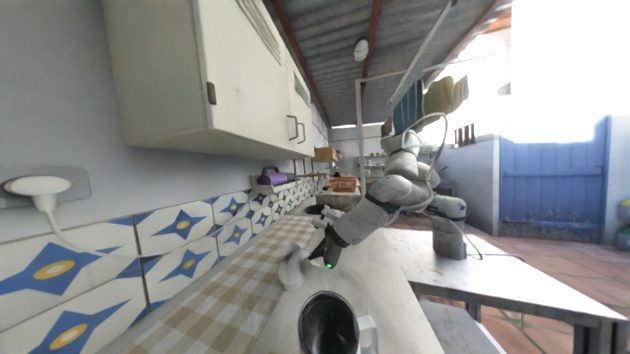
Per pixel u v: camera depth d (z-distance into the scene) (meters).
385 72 1.240
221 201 0.451
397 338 0.224
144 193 0.291
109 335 0.234
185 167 0.367
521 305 0.346
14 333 0.170
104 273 0.233
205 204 0.401
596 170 1.279
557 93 1.318
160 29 0.207
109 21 0.247
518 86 2.205
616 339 0.302
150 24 0.213
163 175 0.322
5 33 0.179
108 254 0.215
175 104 0.211
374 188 0.259
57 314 0.195
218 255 0.434
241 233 0.523
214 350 0.219
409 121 0.902
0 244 0.168
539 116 1.361
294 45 0.938
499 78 2.877
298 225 0.693
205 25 0.190
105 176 0.246
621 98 1.207
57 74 0.210
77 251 0.211
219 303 0.298
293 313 0.270
